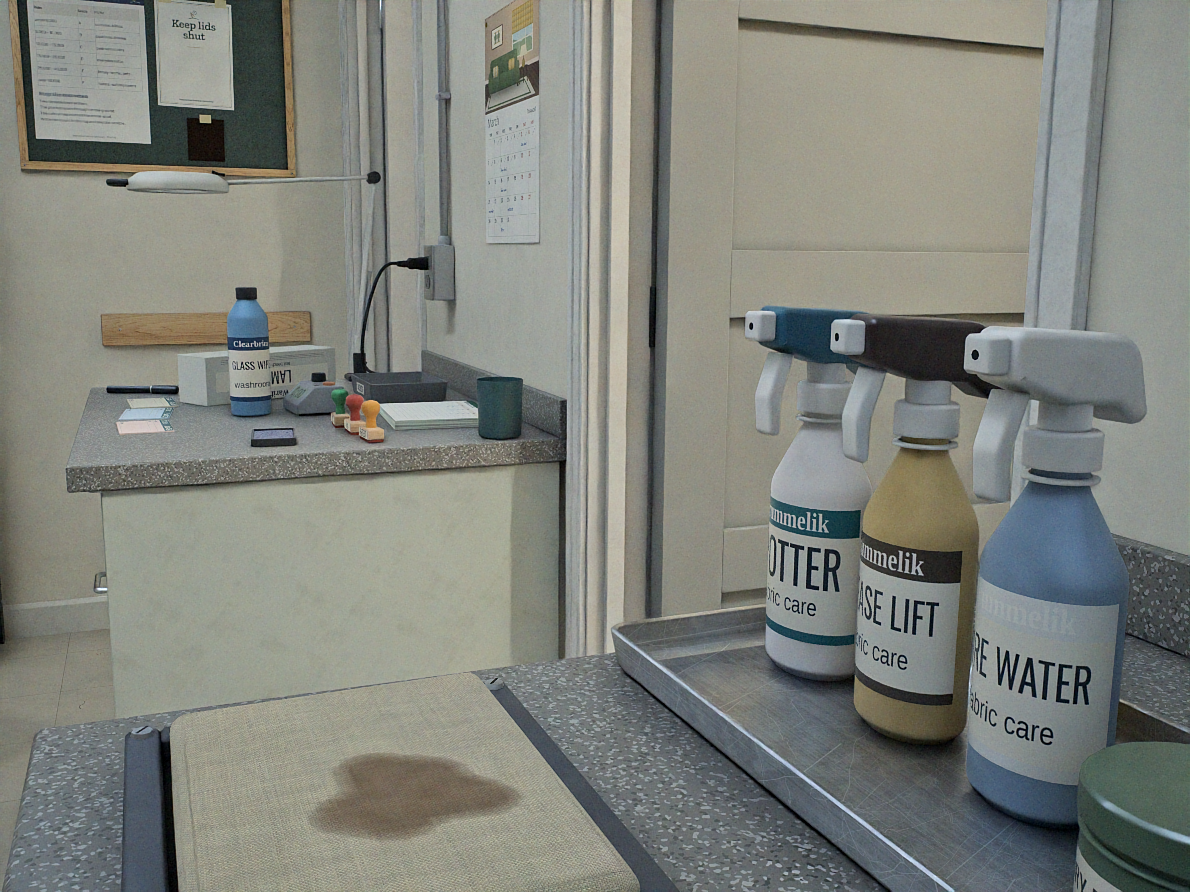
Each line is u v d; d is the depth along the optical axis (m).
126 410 1.982
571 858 0.396
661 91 1.620
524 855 0.397
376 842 0.404
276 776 0.456
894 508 0.553
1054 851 0.463
